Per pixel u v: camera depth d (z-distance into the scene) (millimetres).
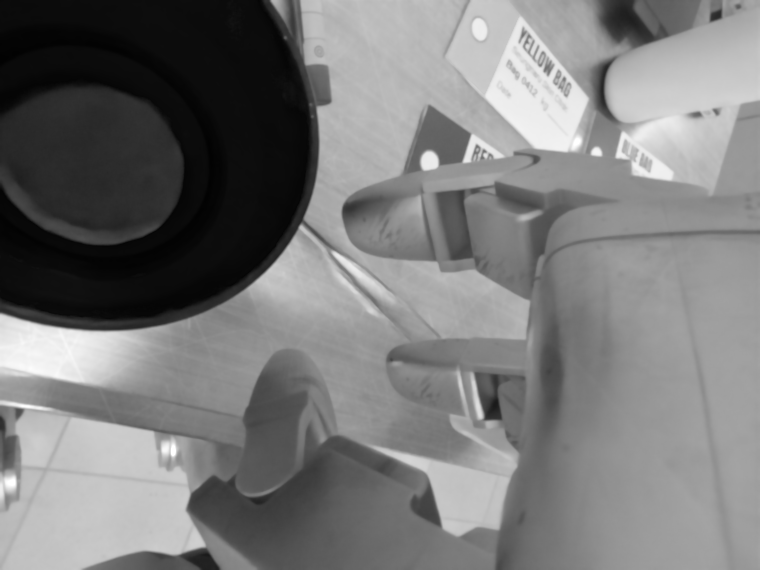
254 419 98
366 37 229
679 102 295
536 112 294
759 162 1668
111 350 183
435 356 155
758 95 268
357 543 67
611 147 338
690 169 403
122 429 933
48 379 215
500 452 249
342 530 70
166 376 195
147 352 190
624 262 60
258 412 100
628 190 84
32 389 213
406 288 256
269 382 111
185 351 198
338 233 231
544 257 75
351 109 228
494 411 156
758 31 251
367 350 246
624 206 72
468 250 134
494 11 268
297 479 81
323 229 226
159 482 982
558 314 58
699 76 277
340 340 237
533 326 65
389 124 240
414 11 242
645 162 363
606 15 324
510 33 276
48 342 172
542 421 50
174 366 196
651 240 62
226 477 388
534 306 67
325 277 229
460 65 258
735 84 267
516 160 118
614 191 85
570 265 64
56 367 174
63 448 884
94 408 226
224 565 82
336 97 223
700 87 280
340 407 241
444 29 253
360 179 234
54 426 874
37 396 214
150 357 191
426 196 123
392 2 235
